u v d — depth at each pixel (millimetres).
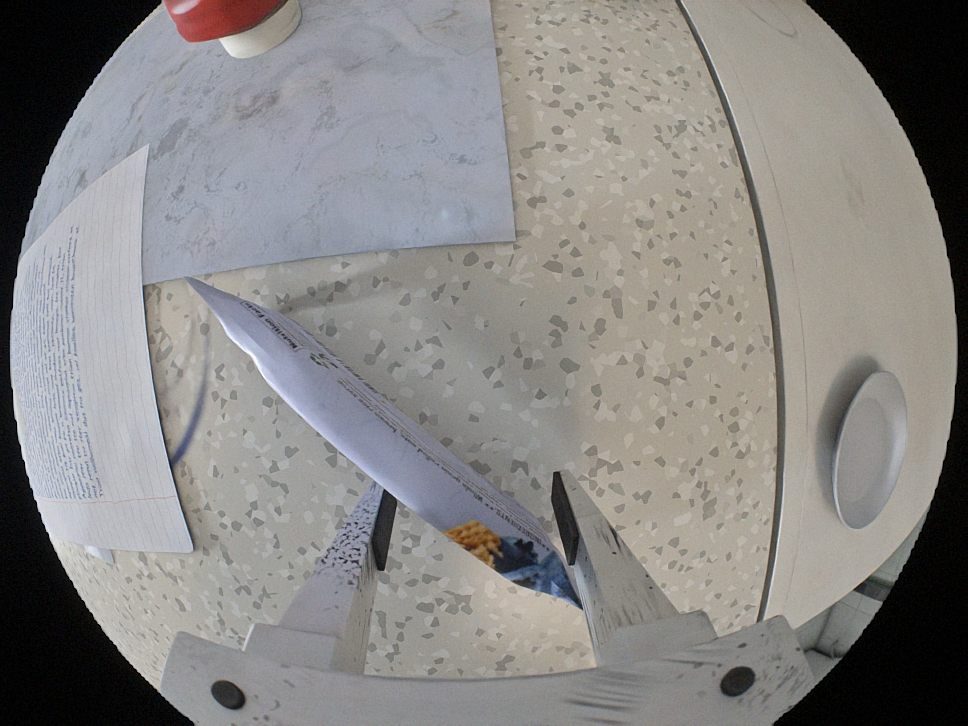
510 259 175
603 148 181
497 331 173
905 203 193
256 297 170
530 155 179
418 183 174
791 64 194
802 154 187
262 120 173
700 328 177
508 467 170
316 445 168
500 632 165
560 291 175
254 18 139
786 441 176
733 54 190
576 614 167
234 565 162
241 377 168
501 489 169
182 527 159
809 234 183
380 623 163
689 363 176
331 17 179
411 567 166
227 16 122
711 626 69
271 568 163
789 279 181
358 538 107
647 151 181
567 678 51
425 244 172
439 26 180
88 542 155
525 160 179
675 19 190
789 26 199
